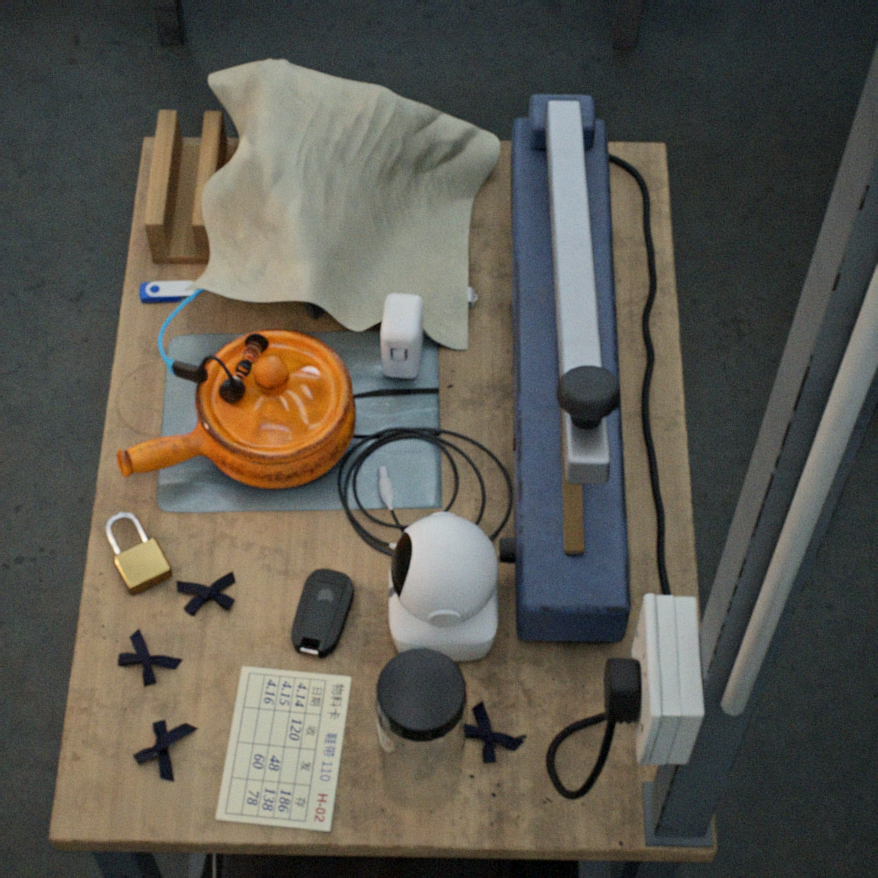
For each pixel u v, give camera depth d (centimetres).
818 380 80.4
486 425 154.5
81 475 245.1
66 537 239.9
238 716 139.8
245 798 136.2
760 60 286.3
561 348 135.3
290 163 153.2
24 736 224.5
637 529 148.8
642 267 163.7
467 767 137.6
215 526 149.3
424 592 133.2
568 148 154.3
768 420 88.7
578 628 139.7
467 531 134.5
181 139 169.4
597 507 142.0
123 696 141.0
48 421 249.9
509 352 158.6
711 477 244.3
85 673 142.1
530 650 142.9
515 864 182.8
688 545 148.0
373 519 148.8
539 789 136.6
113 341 257.3
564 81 284.1
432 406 155.5
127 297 162.2
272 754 138.1
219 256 158.8
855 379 77.5
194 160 169.4
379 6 293.4
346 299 156.7
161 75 285.4
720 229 267.6
